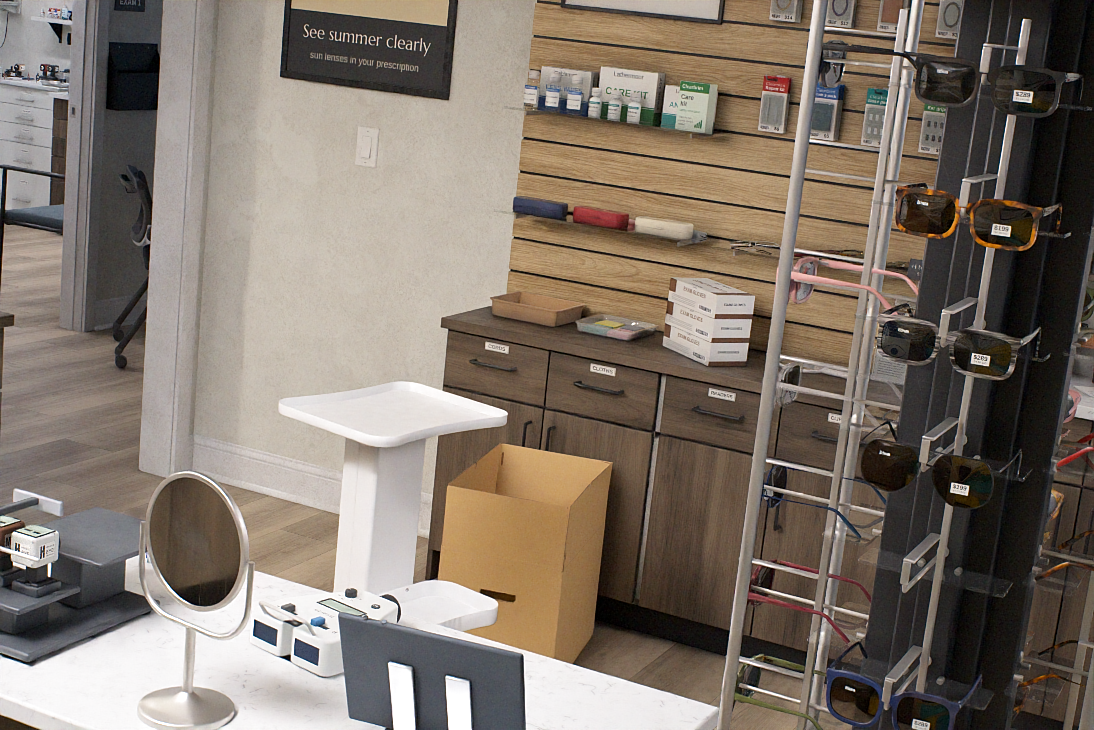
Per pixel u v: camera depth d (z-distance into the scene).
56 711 2.135
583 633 4.484
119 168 7.682
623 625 4.716
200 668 2.310
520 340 4.622
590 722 2.268
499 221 5.052
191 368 5.607
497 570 4.163
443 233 5.148
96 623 2.382
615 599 4.715
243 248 5.504
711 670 4.474
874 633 1.903
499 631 4.192
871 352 2.067
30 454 5.739
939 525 1.785
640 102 4.705
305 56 5.271
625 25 4.753
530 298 4.966
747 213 4.667
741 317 4.449
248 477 5.612
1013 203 1.554
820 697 2.164
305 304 5.422
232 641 2.414
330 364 5.411
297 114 5.331
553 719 2.265
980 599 1.814
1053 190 1.717
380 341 5.310
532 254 4.995
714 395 4.401
